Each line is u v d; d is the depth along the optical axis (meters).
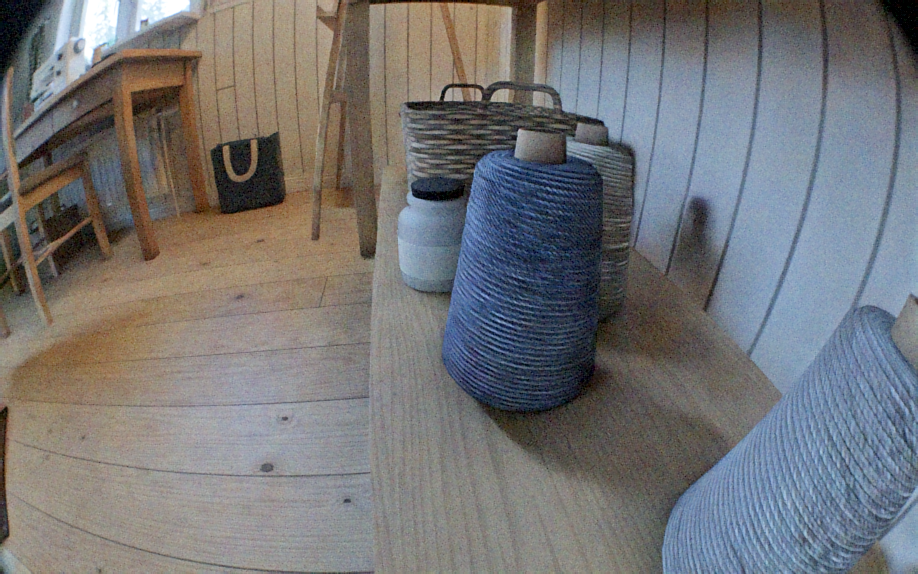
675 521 0.149
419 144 0.425
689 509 0.142
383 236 0.498
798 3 0.148
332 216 1.219
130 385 0.522
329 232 1.097
